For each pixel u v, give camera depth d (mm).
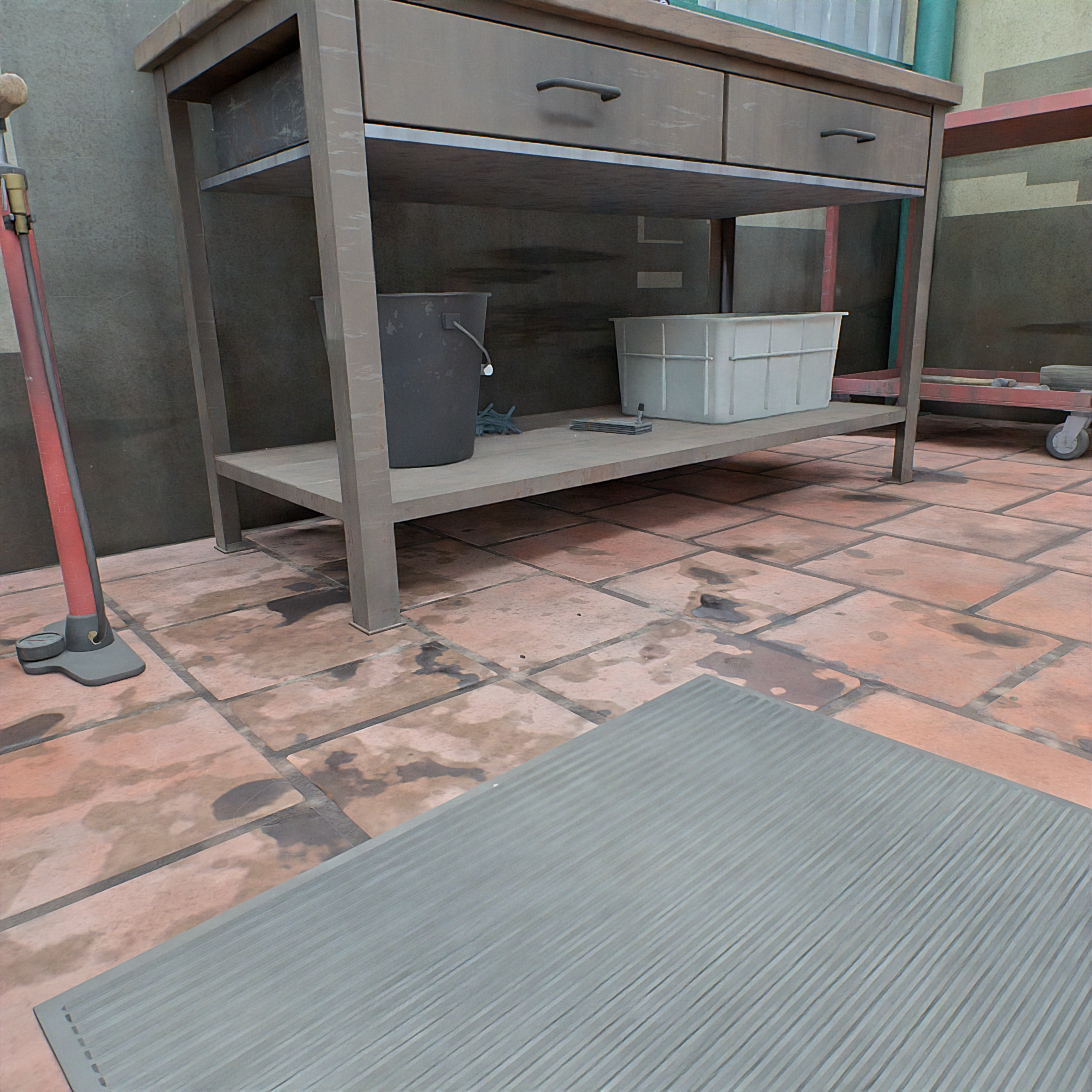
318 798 735
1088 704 862
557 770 759
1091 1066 455
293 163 1130
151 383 1461
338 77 927
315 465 1354
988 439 2406
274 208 1533
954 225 2736
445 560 1397
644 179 1365
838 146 1498
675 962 536
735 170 1351
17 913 603
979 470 1991
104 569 1393
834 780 732
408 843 659
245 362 1554
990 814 680
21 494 1371
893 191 1636
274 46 1194
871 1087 446
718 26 1231
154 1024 499
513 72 1062
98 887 628
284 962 542
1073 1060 462
